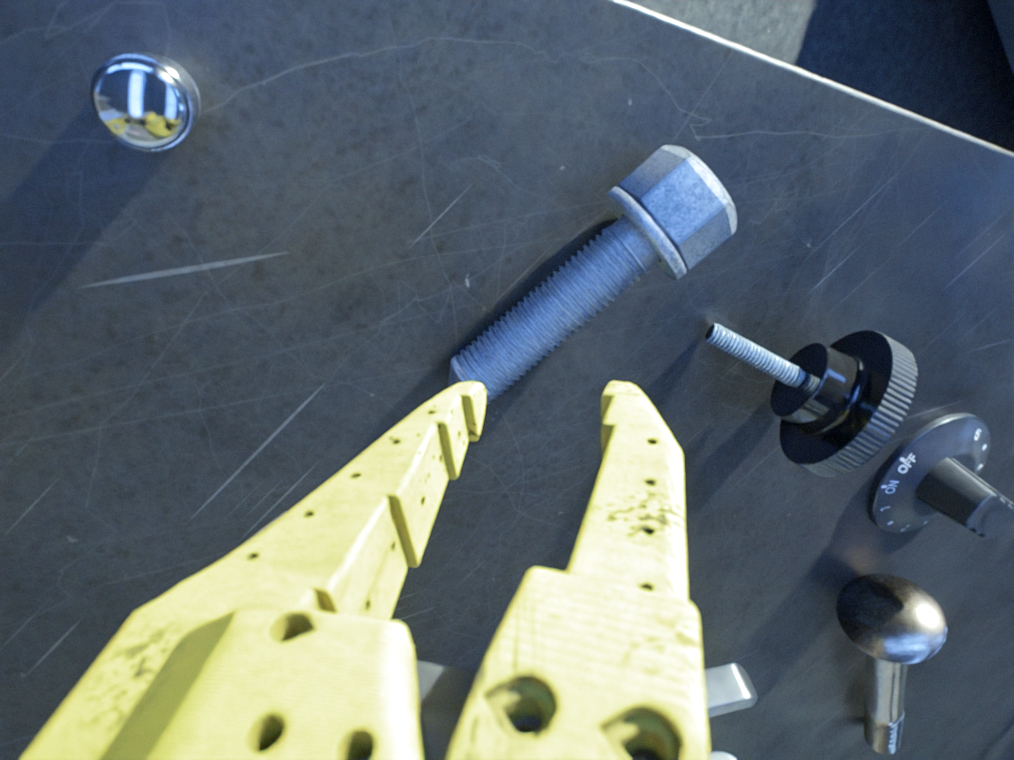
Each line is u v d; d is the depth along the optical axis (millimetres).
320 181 137
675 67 151
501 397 179
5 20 109
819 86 166
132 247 132
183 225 133
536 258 163
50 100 116
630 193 146
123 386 144
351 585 83
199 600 75
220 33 120
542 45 139
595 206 161
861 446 172
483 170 148
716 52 153
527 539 209
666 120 157
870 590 280
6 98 114
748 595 268
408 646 61
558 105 146
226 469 162
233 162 130
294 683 54
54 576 160
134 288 135
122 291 135
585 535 83
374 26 127
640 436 101
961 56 1134
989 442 267
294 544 86
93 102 104
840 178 182
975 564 323
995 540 318
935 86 1146
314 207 139
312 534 88
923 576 311
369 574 89
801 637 300
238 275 141
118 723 61
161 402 149
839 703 348
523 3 134
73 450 147
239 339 148
